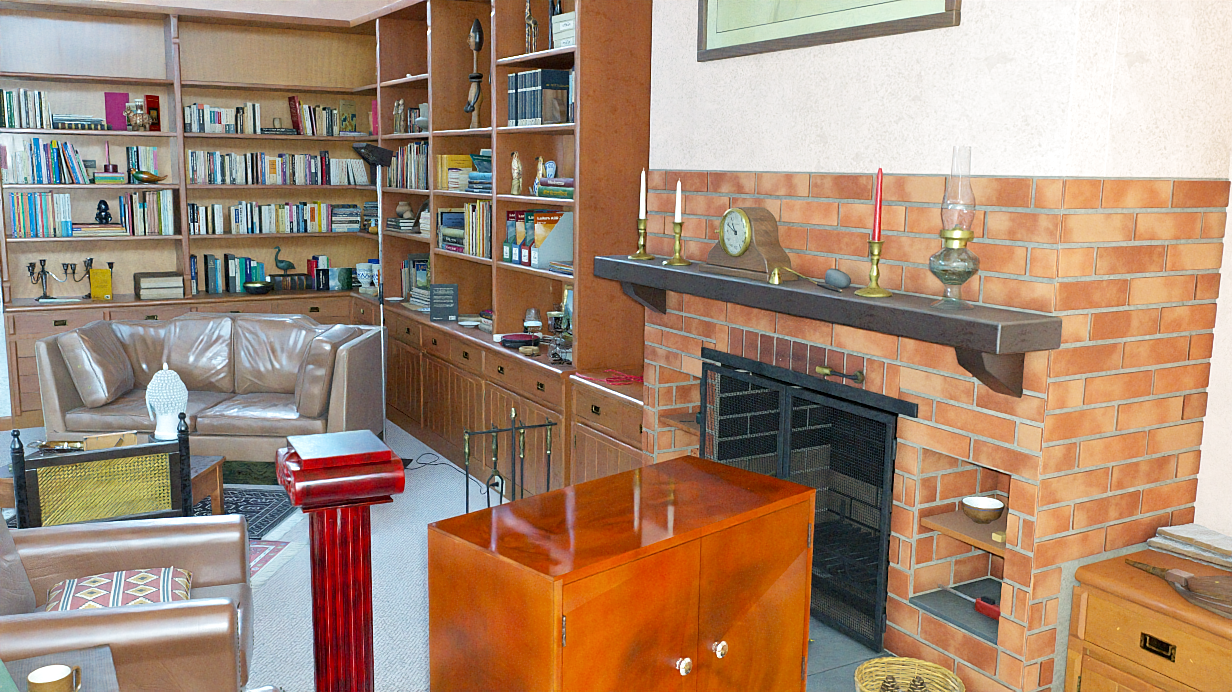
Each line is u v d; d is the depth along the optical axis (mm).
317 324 6193
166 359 6012
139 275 7056
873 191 2794
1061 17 2270
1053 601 2484
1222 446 2637
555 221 5213
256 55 7457
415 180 6525
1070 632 2519
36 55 6812
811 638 2937
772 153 3147
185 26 7209
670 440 3878
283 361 5981
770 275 2951
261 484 5600
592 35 4571
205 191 7429
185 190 7001
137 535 3129
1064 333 2359
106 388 5603
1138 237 2432
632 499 2064
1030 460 2412
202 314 6201
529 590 1717
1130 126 2371
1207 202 2538
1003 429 2473
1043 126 2327
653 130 3706
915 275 2677
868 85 2783
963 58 2505
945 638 2673
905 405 2729
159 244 7336
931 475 2756
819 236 2980
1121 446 2518
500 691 1803
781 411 3126
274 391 6052
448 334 5942
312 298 7461
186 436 3723
